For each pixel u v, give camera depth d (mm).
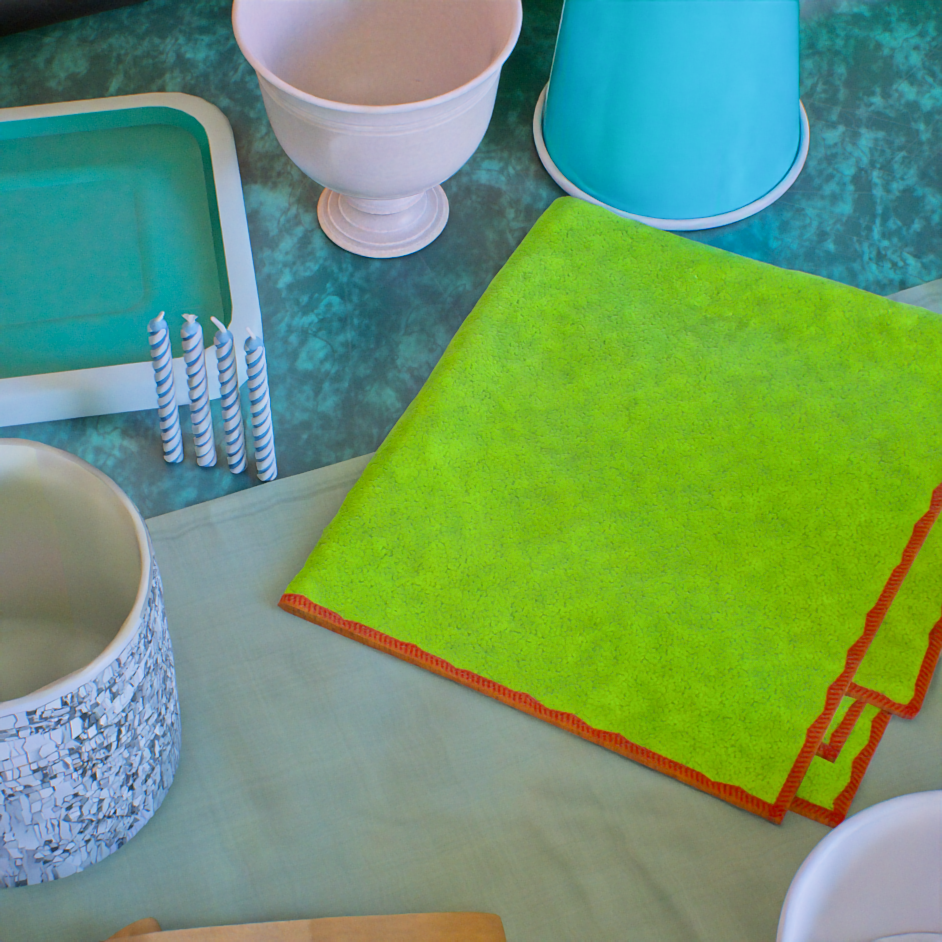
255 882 665
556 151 823
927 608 714
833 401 758
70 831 644
